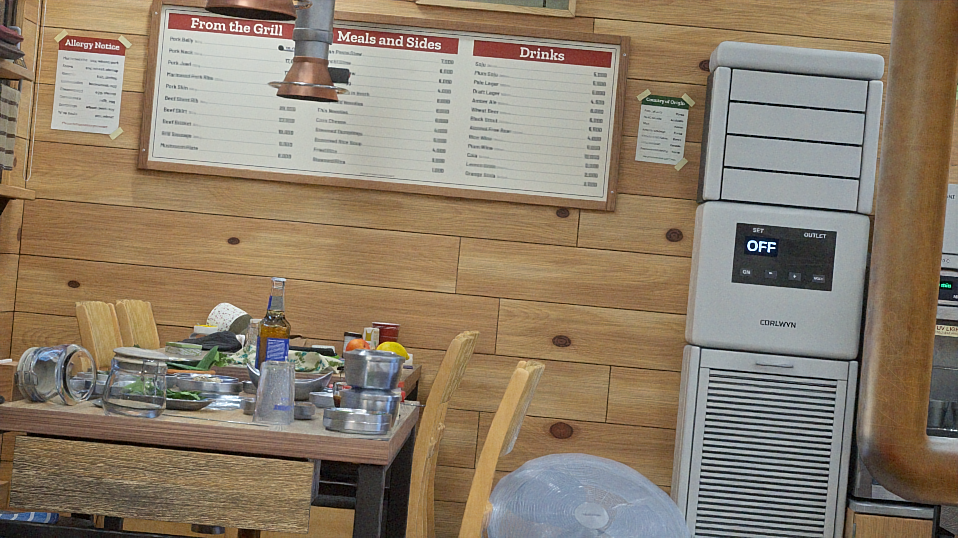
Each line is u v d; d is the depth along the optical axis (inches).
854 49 267.00
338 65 267.42
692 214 267.20
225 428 141.00
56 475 141.40
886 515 265.99
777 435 254.63
